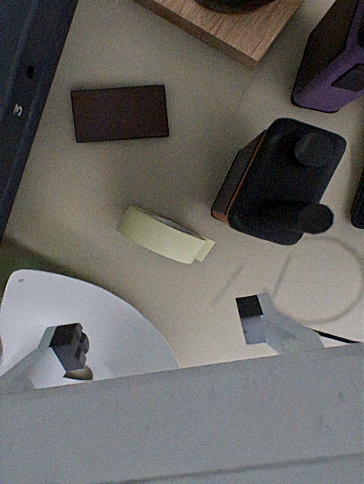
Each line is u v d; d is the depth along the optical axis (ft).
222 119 0.926
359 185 0.931
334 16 0.705
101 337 0.974
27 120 0.868
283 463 0.328
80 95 0.906
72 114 0.931
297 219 0.389
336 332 0.979
